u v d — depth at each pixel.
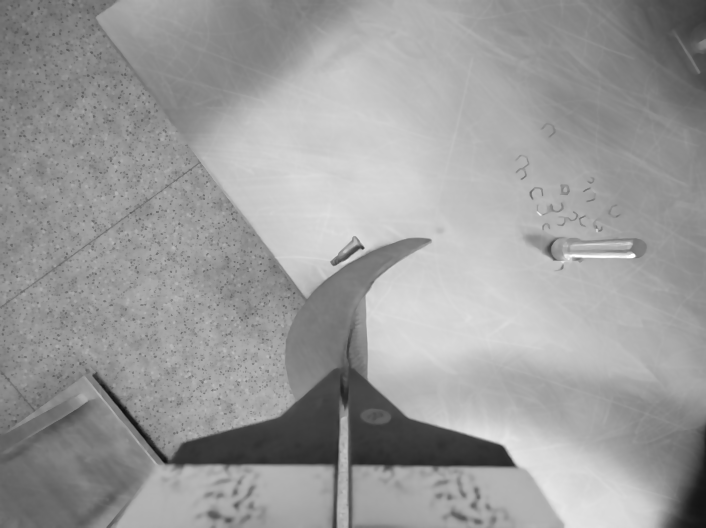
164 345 1.037
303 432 0.072
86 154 0.997
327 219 0.220
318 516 0.050
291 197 0.218
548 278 0.228
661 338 0.233
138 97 0.994
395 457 0.065
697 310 0.233
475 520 0.050
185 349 1.040
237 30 0.211
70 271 1.014
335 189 0.219
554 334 0.230
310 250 0.221
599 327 0.231
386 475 0.058
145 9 0.209
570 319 0.230
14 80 0.979
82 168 0.999
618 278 0.229
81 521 0.981
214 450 0.066
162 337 1.035
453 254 0.224
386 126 0.218
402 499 0.053
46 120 0.988
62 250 1.010
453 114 0.219
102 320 1.026
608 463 0.236
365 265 0.177
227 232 1.024
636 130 0.224
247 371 1.050
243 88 0.214
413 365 0.228
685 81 0.223
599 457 0.236
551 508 0.052
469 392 0.230
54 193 1.000
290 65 0.214
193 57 0.211
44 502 0.974
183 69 0.212
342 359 0.116
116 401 1.041
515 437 0.233
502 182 0.223
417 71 0.217
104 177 1.003
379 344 0.226
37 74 0.980
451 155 0.221
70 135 0.993
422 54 0.216
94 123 0.993
